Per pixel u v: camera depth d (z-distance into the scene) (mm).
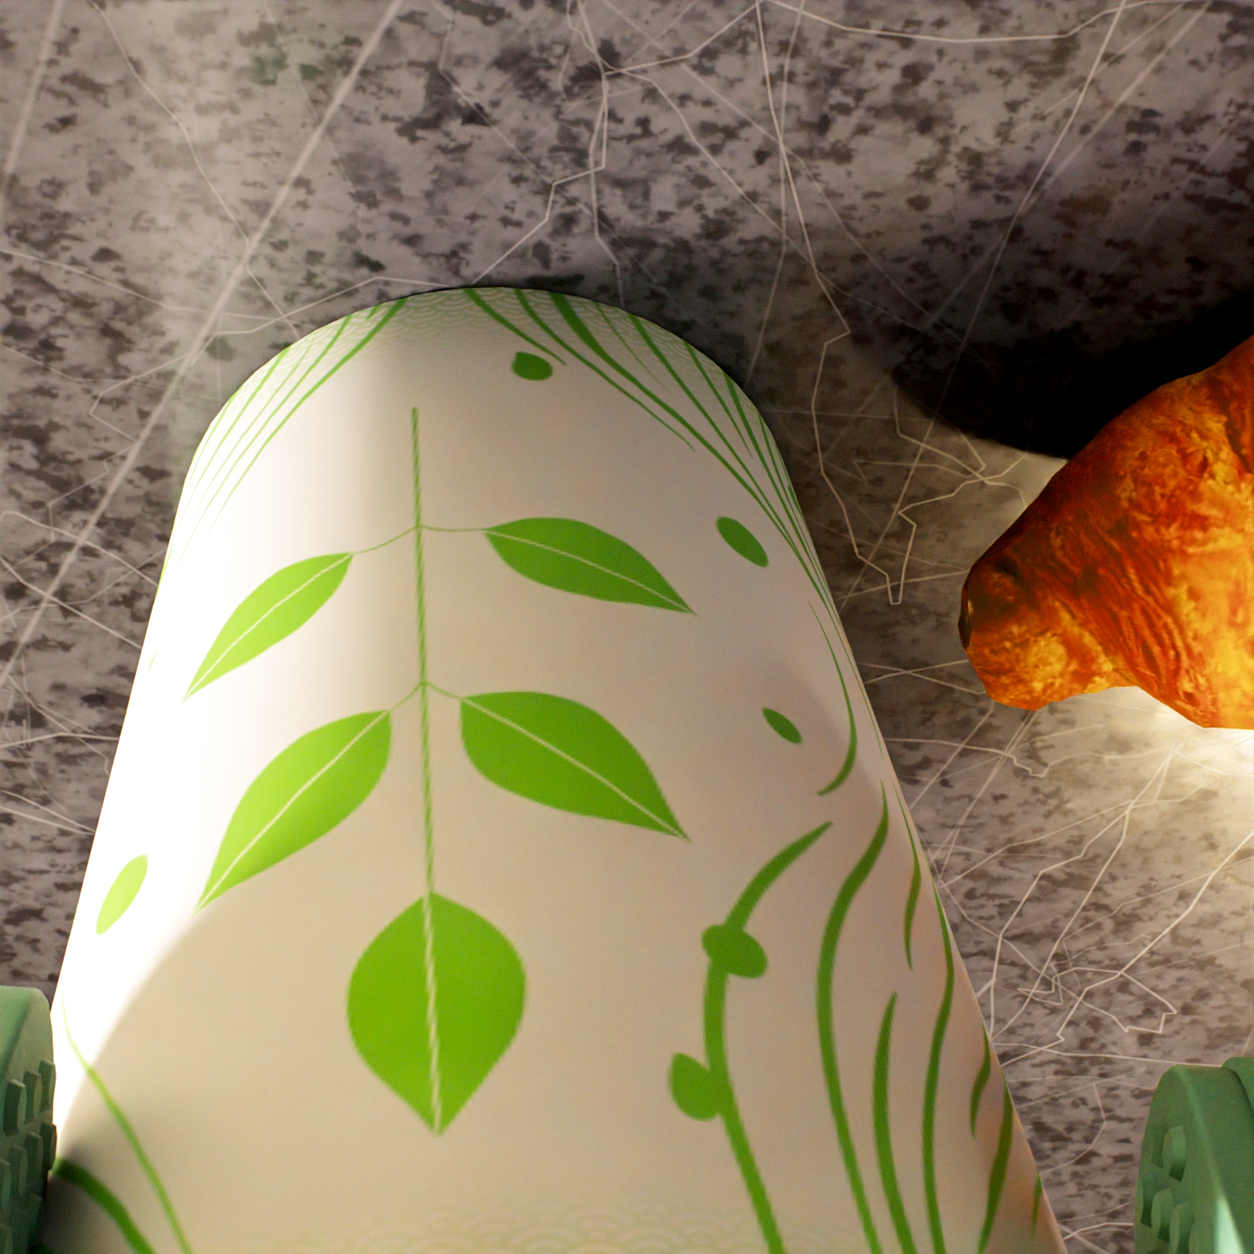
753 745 184
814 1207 150
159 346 227
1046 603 224
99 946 182
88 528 239
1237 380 221
